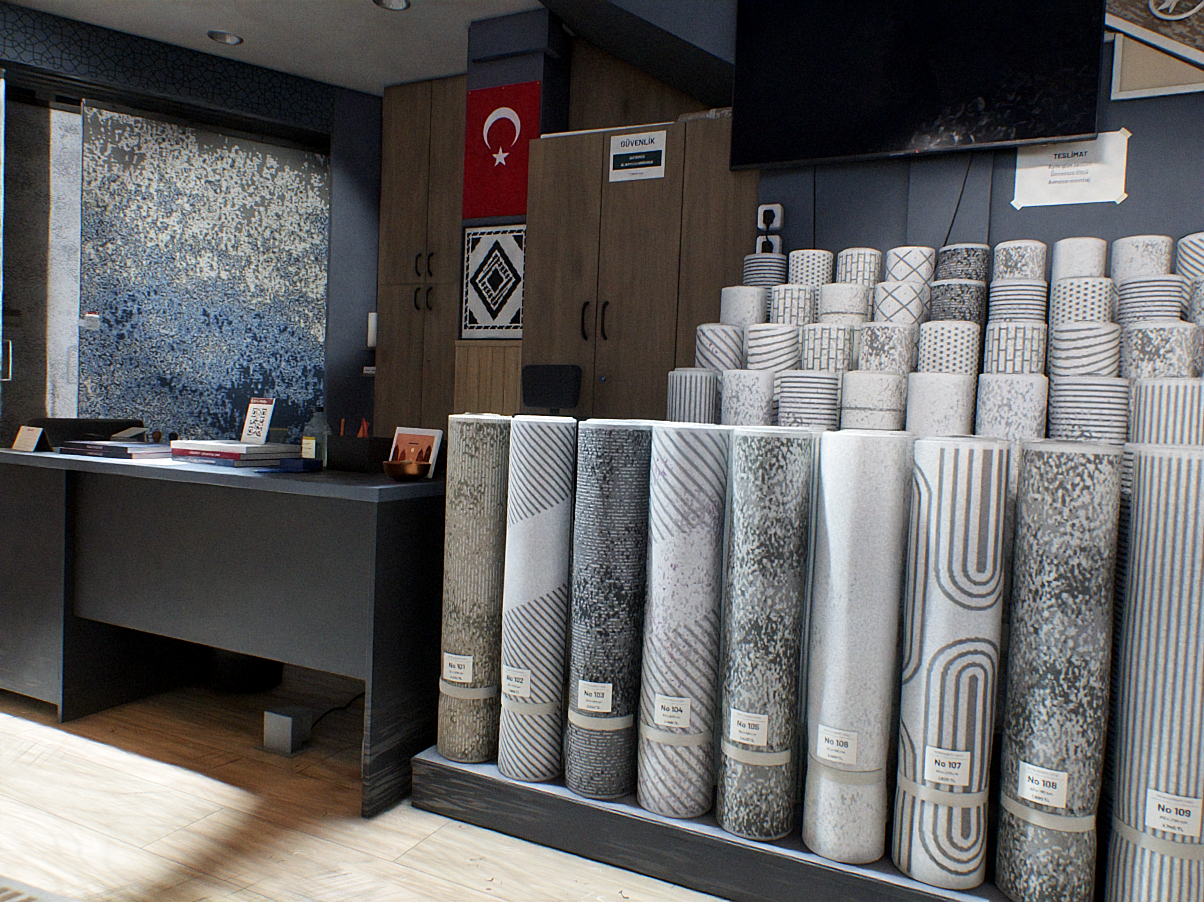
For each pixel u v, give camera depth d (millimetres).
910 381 1988
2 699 2561
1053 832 1431
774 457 1621
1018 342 2047
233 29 4780
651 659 1752
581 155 3681
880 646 1567
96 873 1658
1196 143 2516
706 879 1678
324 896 1613
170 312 5387
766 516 1627
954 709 1495
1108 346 1984
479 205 4616
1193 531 1334
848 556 1565
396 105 5505
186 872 1674
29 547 2445
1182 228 2534
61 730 2346
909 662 1551
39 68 4769
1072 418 1816
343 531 1976
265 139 5638
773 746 1648
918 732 1527
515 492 1873
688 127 3468
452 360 5351
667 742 1730
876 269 2643
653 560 1751
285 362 5804
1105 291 2180
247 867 1701
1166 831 1358
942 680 1499
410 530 2005
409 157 5467
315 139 5851
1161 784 1359
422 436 2230
